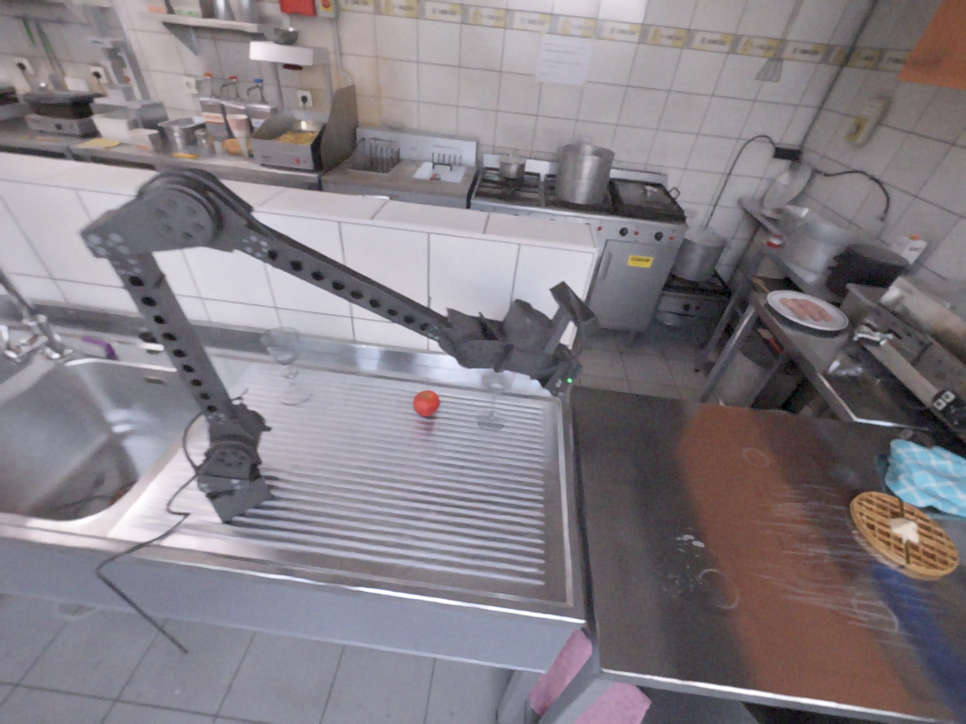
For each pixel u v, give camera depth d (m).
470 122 2.644
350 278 0.528
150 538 0.717
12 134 2.357
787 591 0.749
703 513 0.859
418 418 0.981
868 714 0.627
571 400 1.116
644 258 2.394
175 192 0.419
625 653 0.651
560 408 1.042
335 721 1.220
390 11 2.337
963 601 0.762
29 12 2.514
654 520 0.837
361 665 1.330
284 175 2.266
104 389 1.100
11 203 0.961
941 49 1.407
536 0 2.245
